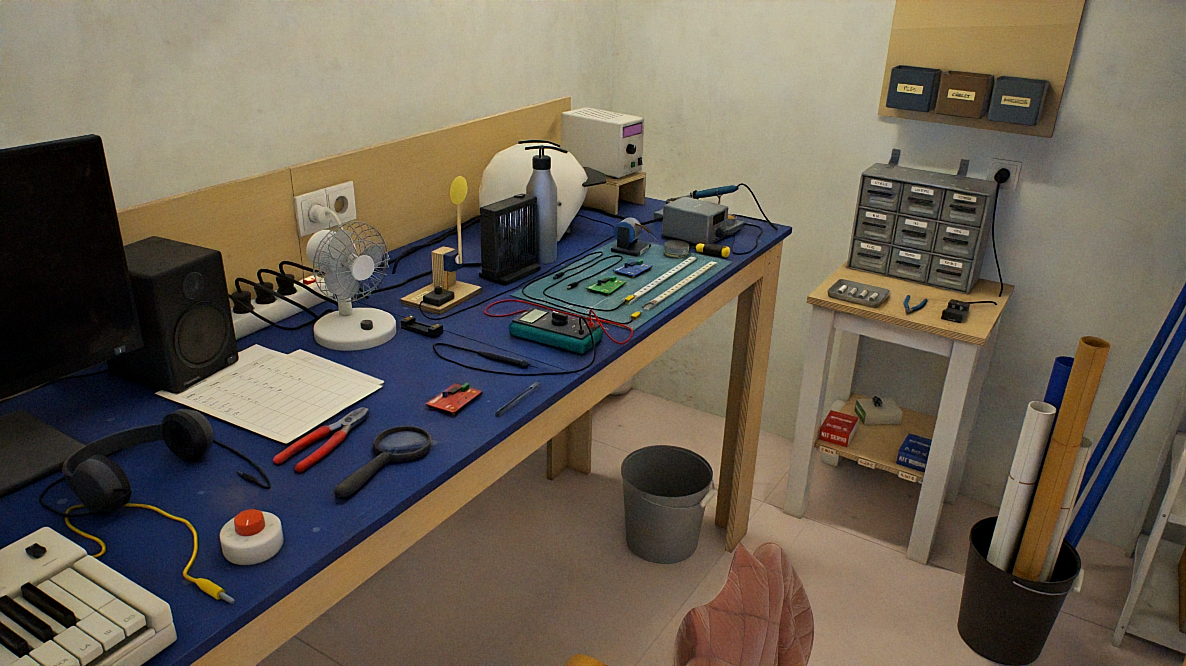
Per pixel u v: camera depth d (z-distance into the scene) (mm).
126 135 1683
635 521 2559
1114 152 2362
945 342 2368
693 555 2633
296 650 2257
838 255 2884
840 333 2978
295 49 1956
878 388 2973
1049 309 2590
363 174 1928
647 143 3123
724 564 2600
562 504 2843
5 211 1151
